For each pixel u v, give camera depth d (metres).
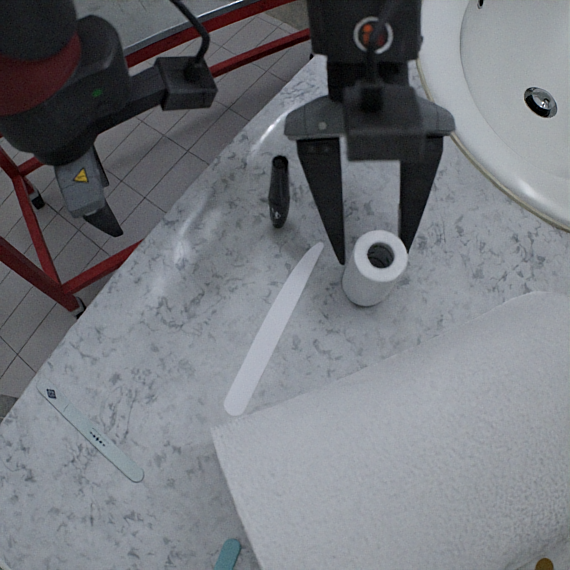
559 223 0.491
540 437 0.321
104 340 0.456
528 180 0.495
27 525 0.406
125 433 0.433
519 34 0.707
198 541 0.409
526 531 0.312
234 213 0.491
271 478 0.315
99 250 1.430
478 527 0.308
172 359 0.452
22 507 0.411
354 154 0.268
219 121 1.550
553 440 0.322
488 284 0.475
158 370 0.449
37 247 1.214
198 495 0.420
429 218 0.492
